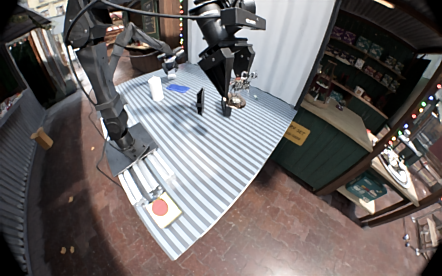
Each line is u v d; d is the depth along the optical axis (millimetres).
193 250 773
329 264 614
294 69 663
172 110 627
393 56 867
